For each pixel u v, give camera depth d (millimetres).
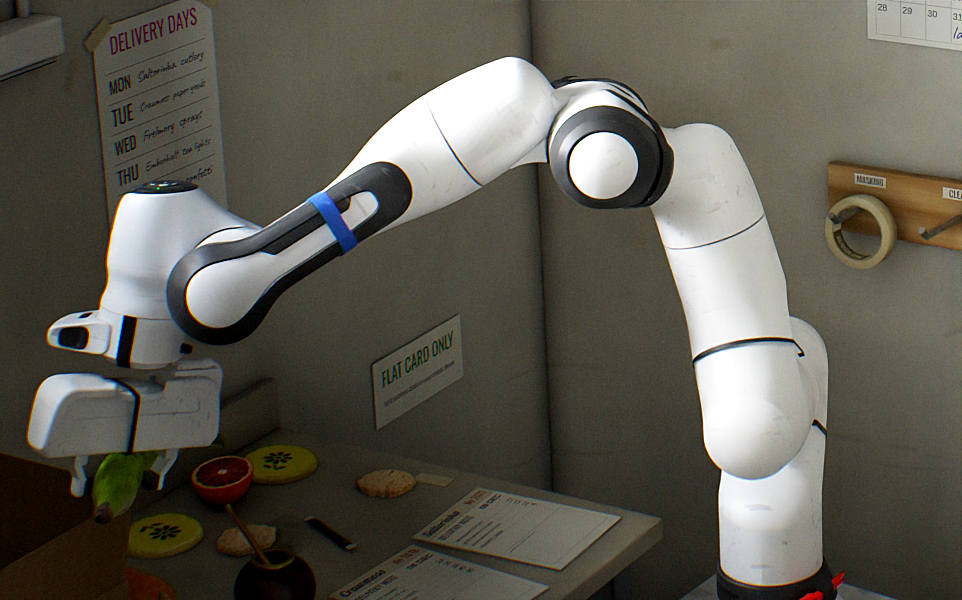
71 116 3039
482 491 3226
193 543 3096
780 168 3737
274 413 3410
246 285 2485
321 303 3507
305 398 3499
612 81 2677
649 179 2542
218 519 3168
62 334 2573
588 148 2514
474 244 3820
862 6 3606
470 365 3847
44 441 2531
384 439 3672
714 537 3961
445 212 3745
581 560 3052
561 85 2663
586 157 2514
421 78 3655
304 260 2501
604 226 3914
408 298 3686
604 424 4009
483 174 2575
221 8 3256
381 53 3565
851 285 3729
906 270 3678
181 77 3200
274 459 3305
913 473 3758
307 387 3500
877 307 3717
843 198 3676
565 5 3847
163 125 3180
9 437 3006
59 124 3022
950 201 3593
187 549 3088
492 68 2581
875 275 3705
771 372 2601
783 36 3679
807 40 3662
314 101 3444
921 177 3609
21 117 2966
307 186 3451
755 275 2617
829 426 3808
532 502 3195
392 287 3649
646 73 3808
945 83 3573
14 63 2879
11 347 2993
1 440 2995
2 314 2974
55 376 2568
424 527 3140
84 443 2562
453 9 3706
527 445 4013
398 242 3650
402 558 3057
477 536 3109
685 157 2592
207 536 3125
